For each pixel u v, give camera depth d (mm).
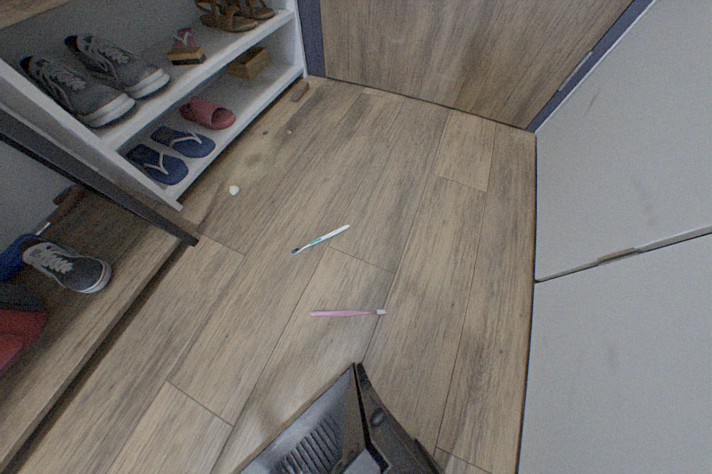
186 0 666
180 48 538
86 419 397
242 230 593
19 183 492
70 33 477
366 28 713
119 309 440
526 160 710
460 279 527
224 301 507
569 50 549
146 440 384
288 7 722
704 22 313
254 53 910
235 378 435
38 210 541
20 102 345
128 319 486
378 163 699
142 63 454
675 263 259
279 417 405
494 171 686
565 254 446
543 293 467
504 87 692
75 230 531
